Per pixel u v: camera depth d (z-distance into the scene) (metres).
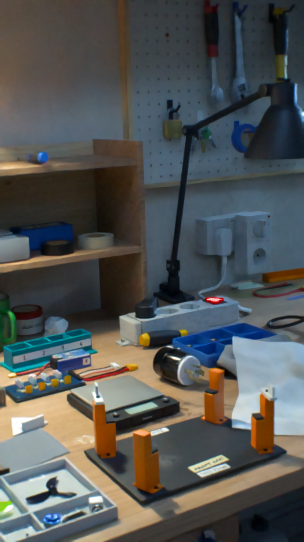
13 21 1.348
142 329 1.275
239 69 1.578
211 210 1.657
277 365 1.133
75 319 1.453
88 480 0.800
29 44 1.372
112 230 1.432
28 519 0.740
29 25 1.365
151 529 0.739
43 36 1.383
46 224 1.369
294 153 1.152
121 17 1.444
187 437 0.909
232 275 1.722
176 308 1.345
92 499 0.755
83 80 1.441
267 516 1.909
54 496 0.791
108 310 1.498
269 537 1.591
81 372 1.156
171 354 1.093
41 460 0.877
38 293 1.471
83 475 0.811
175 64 1.514
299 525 1.980
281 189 1.754
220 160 1.616
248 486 0.803
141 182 1.319
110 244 1.340
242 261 1.635
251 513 1.894
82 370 1.172
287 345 1.177
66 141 1.445
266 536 1.593
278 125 1.166
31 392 1.070
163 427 0.940
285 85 1.169
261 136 1.179
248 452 0.865
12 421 0.983
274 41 1.597
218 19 1.520
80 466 0.860
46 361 1.207
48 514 0.752
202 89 1.559
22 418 0.992
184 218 1.623
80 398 1.016
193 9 1.513
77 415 1.002
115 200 1.403
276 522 1.931
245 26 1.588
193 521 0.767
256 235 1.612
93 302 1.541
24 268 1.233
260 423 0.859
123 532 0.725
